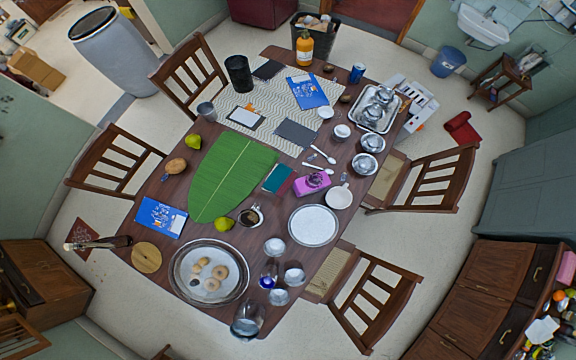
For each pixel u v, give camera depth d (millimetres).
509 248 1057
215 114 923
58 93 2030
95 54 1157
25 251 1227
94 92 1976
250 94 996
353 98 977
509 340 640
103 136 824
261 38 2030
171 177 916
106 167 1753
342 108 966
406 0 2230
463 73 1826
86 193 1703
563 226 694
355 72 906
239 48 2003
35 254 1295
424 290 1433
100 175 918
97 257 1567
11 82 791
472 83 1809
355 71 900
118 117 1870
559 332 488
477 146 740
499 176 1443
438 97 1813
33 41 2517
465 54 1606
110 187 1707
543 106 1444
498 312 835
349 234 1564
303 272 733
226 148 927
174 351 1370
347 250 1104
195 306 789
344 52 1954
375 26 2059
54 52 2287
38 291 991
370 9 2149
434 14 1398
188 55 965
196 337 1405
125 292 1496
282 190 878
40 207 1459
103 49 1147
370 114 885
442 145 1699
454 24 1376
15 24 2031
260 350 1372
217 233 857
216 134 955
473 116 1761
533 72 1064
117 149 933
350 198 816
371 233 1559
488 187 1596
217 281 792
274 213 869
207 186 892
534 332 569
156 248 841
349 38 2006
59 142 1395
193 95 1173
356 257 1093
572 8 448
